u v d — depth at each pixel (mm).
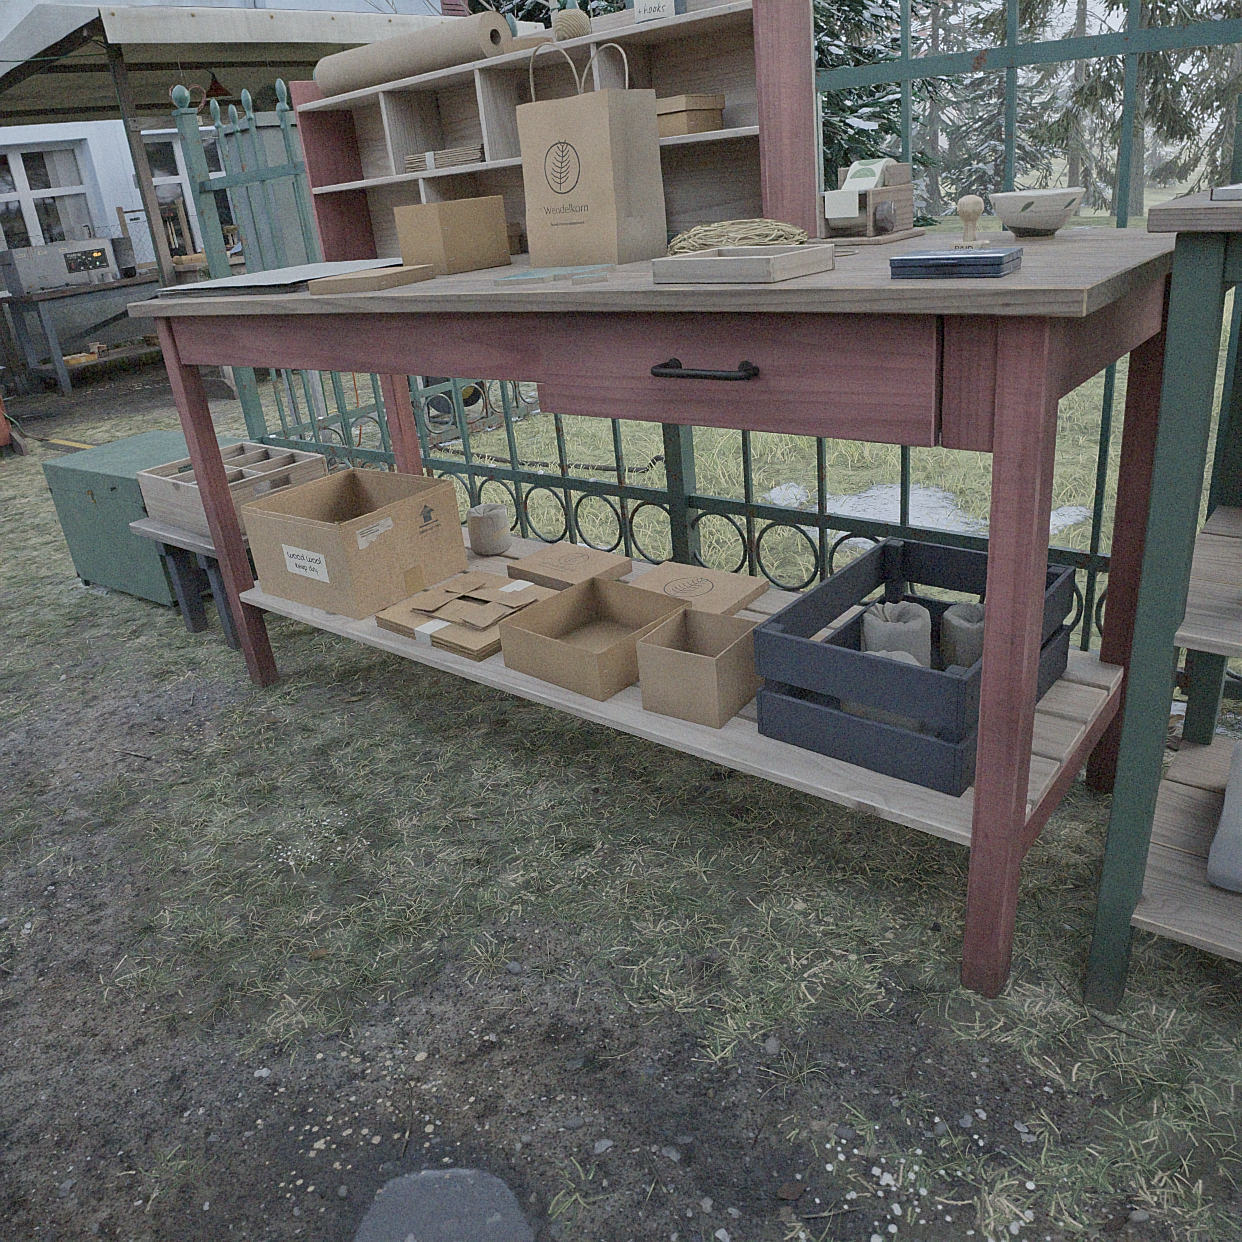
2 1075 1245
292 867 1611
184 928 1492
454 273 1638
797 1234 967
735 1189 1020
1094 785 1579
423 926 1451
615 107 1388
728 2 1544
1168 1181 961
